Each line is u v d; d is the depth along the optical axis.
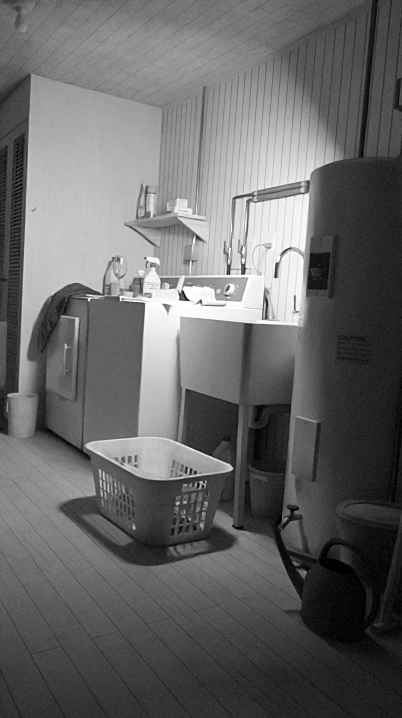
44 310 3.927
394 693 1.443
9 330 4.175
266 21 2.835
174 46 3.180
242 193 3.397
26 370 3.912
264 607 1.816
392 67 2.502
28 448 3.484
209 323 2.559
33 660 1.476
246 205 3.299
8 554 2.061
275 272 2.718
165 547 2.210
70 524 2.370
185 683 1.427
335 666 1.537
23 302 3.848
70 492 2.755
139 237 4.234
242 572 2.046
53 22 2.997
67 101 3.846
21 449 3.451
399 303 1.992
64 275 3.972
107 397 3.093
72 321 3.447
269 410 2.782
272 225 3.167
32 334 3.903
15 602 1.746
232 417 3.082
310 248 2.124
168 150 4.135
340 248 2.031
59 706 1.317
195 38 3.068
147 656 1.525
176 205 3.619
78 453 3.449
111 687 1.394
